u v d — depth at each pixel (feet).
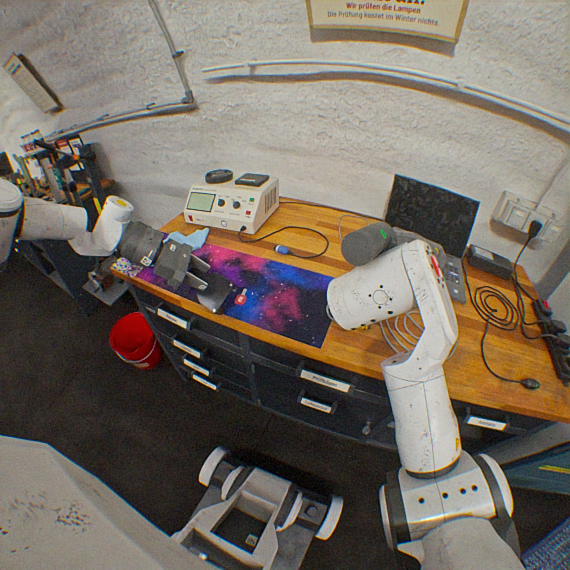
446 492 0.514
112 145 4.340
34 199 0.888
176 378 4.302
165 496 2.690
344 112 2.500
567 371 1.264
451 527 0.414
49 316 5.142
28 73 2.645
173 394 4.051
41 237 0.969
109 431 3.327
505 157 1.961
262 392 2.926
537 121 1.449
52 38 2.068
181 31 2.006
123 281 4.828
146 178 4.760
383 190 3.132
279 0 1.545
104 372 4.199
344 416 2.511
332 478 3.048
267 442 3.517
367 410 2.222
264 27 1.856
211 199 2.825
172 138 3.771
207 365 3.109
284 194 3.867
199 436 3.518
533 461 1.559
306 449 3.429
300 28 1.779
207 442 3.454
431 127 2.178
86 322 5.117
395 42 1.569
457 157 2.285
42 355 4.237
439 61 1.537
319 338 1.813
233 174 3.163
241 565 0.845
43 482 0.201
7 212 0.653
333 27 1.595
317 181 3.503
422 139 2.355
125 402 3.799
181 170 4.333
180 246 1.809
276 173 3.668
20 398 3.355
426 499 0.527
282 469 3.180
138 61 2.478
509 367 1.496
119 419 3.532
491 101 1.578
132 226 1.509
